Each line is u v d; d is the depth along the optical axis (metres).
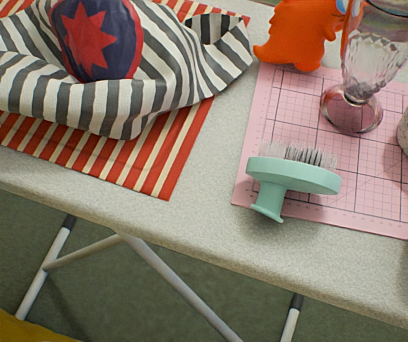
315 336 1.461
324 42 0.774
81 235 1.577
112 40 0.640
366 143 0.684
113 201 0.627
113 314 1.464
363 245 0.615
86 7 0.644
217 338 1.446
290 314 1.466
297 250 0.608
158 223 0.616
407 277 0.597
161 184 0.640
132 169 0.648
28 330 0.916
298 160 0.617
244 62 0.713
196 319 1.469
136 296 1.493
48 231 1.578
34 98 0.594
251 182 0.646
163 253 1.563
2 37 0.721
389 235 0.620
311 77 0.735
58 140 0.664
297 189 0.610
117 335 1.436
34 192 0.634
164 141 0.671
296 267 0.597
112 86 0.608
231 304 1.496
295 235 0.617
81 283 1.504
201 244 0.607
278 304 1.502
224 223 0.620
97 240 1.572
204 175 0.651
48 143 0.661
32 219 1.595
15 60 0.637
